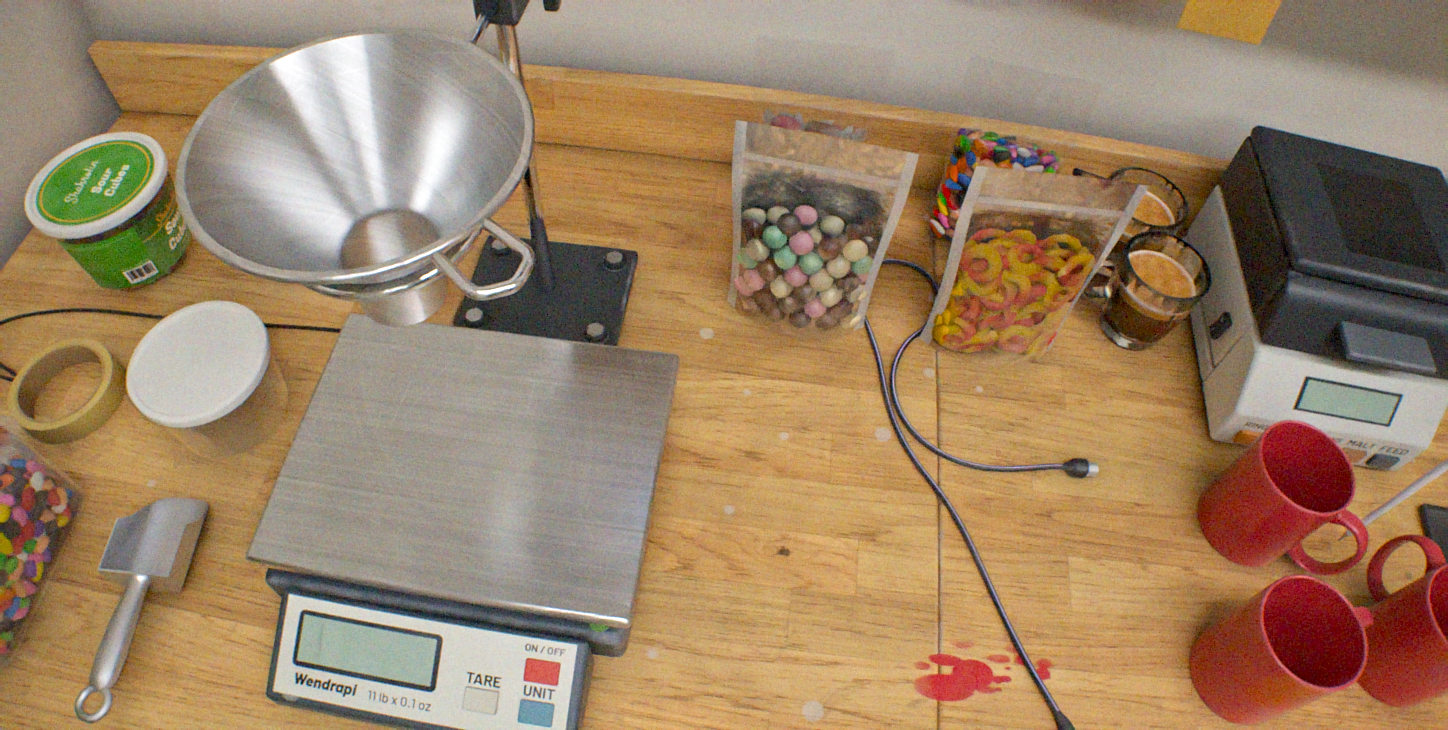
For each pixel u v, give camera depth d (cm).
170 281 74.8
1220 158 82.5
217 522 61.9
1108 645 60.6
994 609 61.9
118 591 58.1
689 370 72.4
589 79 80.3
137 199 67.1
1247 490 60.3
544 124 85.1
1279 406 66.0
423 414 60.1
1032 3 72.1
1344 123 76.5
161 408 59.1
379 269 32.2
